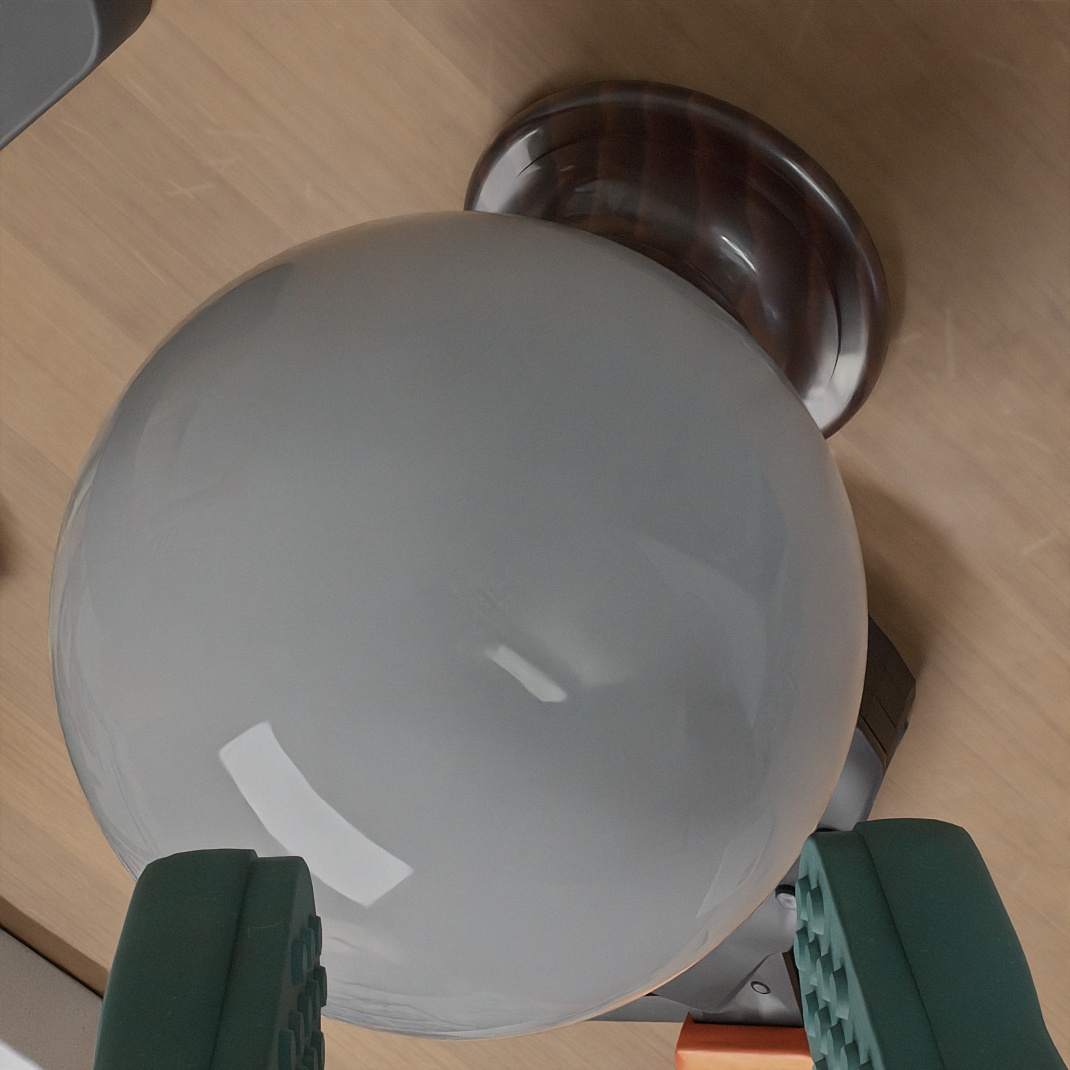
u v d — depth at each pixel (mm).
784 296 203
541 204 210
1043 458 214
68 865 421
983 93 185
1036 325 202
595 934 153
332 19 215
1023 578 229
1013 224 194
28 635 352
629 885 151
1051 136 185
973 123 188
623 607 145
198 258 254
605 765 145
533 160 209
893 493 228
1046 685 240
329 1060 434
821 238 199
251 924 114
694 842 152
